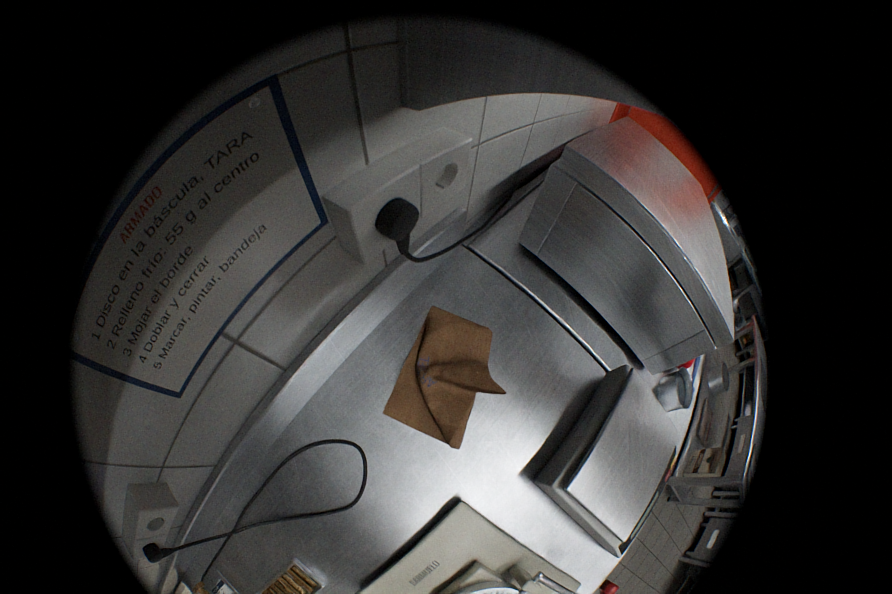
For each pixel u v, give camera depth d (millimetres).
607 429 323
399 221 224
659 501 1136
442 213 397
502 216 528
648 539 1071
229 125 75
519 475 414
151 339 129
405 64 109
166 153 50
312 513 400
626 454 313
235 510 394
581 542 377
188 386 202
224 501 373
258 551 376
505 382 448
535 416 435
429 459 422
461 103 201
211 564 349
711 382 1070
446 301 480
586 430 360
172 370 168
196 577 334
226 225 139
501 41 54
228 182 113
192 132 56
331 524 397
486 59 77
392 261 389
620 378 365
